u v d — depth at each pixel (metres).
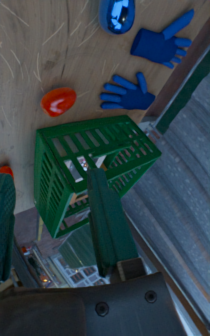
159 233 0.719
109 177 0.338
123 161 0.587
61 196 0.329
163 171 0.630
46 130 0.356
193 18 0.297
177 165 0.572
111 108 0.420
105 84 0.344
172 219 0.644
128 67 0.338
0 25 0.151
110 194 0.096
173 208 0.631
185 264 0.634
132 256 0.066
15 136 0.319
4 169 0.339
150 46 0.280
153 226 0.739
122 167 0.368
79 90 0.327
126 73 0.354
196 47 1.626
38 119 0.326
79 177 0.515
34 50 0.190
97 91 0.360
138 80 0.382
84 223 0.663
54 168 0.316
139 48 0.275
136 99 0.437
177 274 0.669
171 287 0.674
